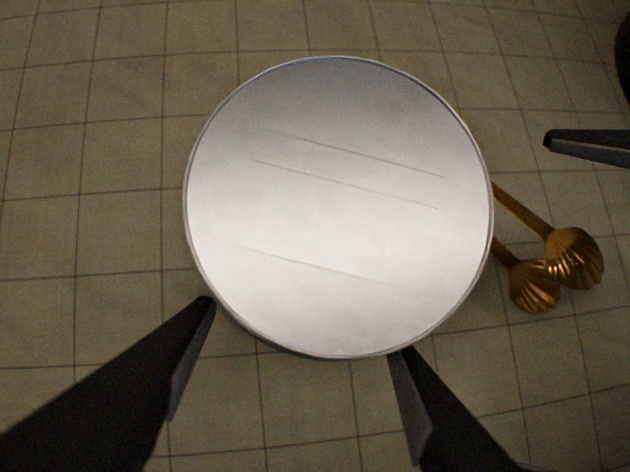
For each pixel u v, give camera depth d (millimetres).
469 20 349
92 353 242
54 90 288
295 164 98
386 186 99
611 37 368
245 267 93
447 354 264
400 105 103
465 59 334
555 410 260
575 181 313
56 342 241
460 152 102
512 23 354
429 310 95
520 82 335
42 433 56
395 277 95
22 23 303
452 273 97
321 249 95
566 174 313
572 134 133
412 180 100
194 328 101
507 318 275
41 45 298
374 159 100
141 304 253
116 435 61
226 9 324
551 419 258
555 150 137
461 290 96
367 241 96
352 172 99
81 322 246
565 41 357
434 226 98
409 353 113
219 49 312
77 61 297
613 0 387
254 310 92
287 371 251
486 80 331
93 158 277
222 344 252
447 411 88
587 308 283
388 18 338
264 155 98
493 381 262
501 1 361
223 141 98
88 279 254
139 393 72
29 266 251
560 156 318
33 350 238
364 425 247
